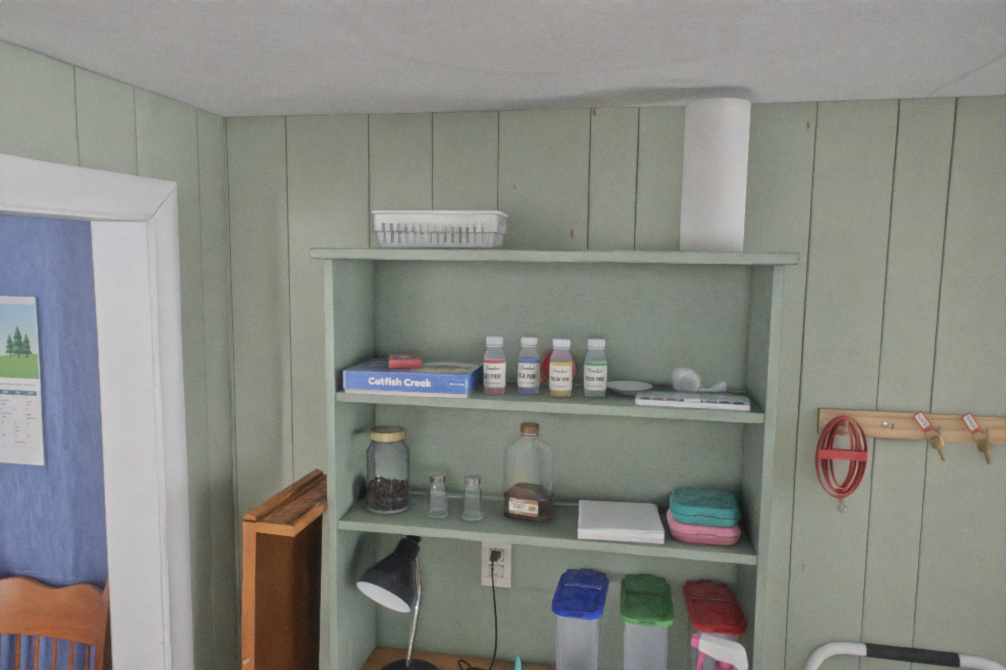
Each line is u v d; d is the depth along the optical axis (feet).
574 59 3.853
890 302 4.854
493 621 5.551
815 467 5.059
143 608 5.090
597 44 3.581
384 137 5.378
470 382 4.673
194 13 3.207
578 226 5.183
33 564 6.376
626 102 4.890
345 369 4.781
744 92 4.570
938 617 5.016
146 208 4.723
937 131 4.694
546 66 3.998
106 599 5.936
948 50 3.644
